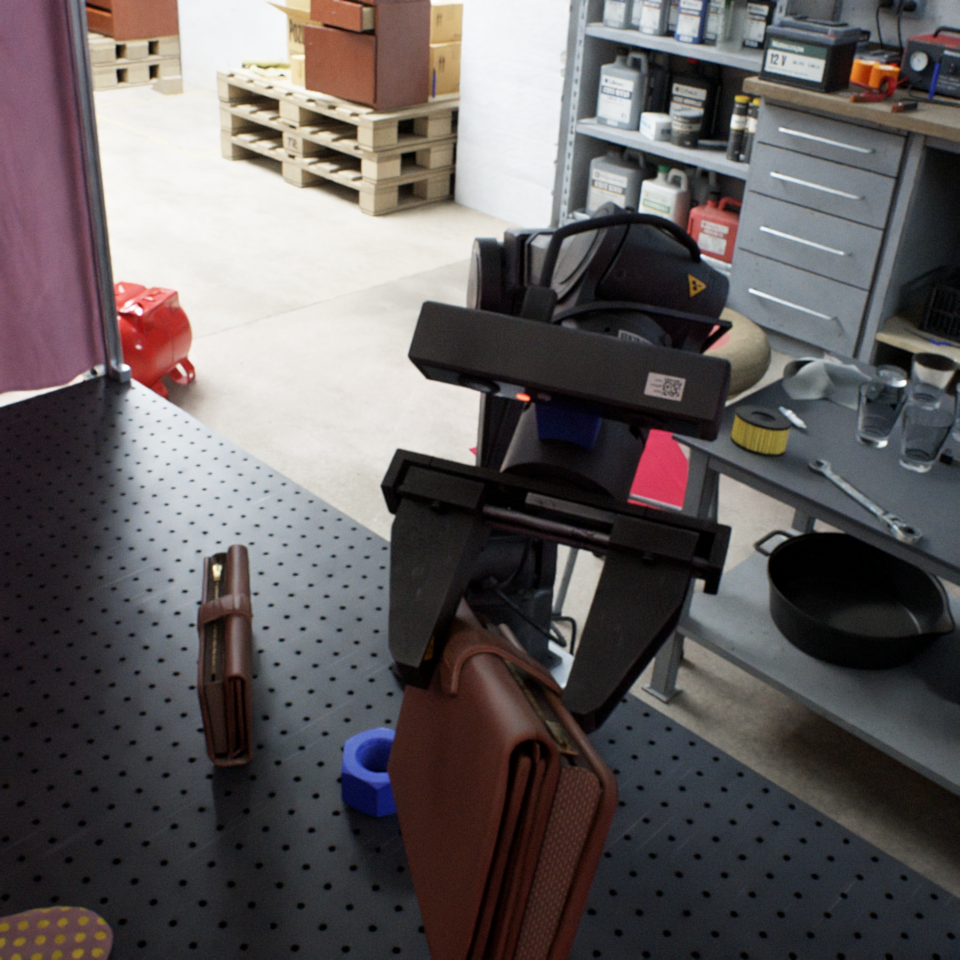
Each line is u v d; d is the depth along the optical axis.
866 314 3.690
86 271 1.504
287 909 0.821
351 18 4.673
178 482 1.321
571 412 0.460
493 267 0.761
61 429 1.414
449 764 0.409
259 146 5.455
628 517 0.469
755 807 0.934
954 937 0.833
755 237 3.875
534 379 0.432
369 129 4.836
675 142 4.324
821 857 0.891
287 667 1.051
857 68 3.700
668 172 4.497
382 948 0.797
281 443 3.217
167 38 7.013
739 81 4.445
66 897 0.817
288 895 0.832
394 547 0.472
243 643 0.927
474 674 0.410
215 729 0.919
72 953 0.773
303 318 3.999
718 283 0.537
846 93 3.535
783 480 1.955
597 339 0.430
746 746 2.263
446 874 0.381
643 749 0.985
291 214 4.993
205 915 0.812
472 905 0.346
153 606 1.118
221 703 0.906
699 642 2.248
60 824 0.875
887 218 3.527
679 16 4.154
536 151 4.828
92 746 0.949
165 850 0.860
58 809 0.888
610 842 0.893
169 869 0.845
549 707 0.421
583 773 0.352
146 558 1.189
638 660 0.457
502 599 0.962
